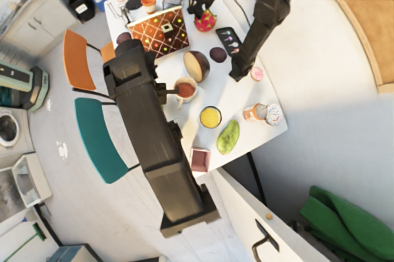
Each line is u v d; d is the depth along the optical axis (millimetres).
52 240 1012
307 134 529
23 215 732
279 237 263
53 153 1159
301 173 651
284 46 441
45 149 1140
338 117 337
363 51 150
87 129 519
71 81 470
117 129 1249
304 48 358
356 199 286
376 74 132
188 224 169
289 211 885
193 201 174
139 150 169
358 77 206
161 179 171
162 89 369
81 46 578
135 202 1284
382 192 156
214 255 1394
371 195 208
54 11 617
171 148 173
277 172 919
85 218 1219
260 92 607
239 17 577
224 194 1020
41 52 987
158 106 175
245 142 605
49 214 1111
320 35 266
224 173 833
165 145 172
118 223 1267
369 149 225
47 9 517
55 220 1155
